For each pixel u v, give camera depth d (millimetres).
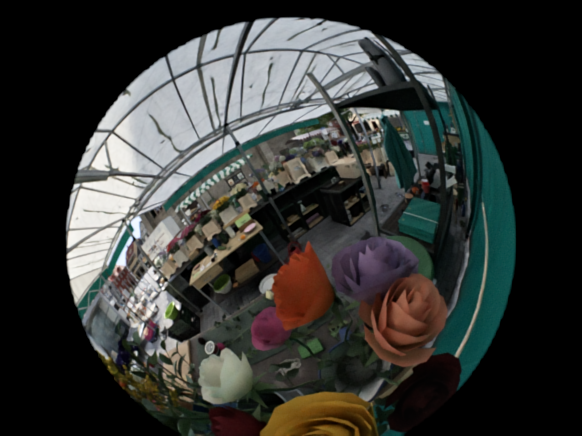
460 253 799
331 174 2713
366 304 67
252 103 1451
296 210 2577
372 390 108
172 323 1552
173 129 928
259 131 3304
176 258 2113
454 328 280
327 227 2602
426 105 140
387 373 83
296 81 1217
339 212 2337
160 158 1201
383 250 65
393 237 687
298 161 2270
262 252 1961
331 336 424
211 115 1208
